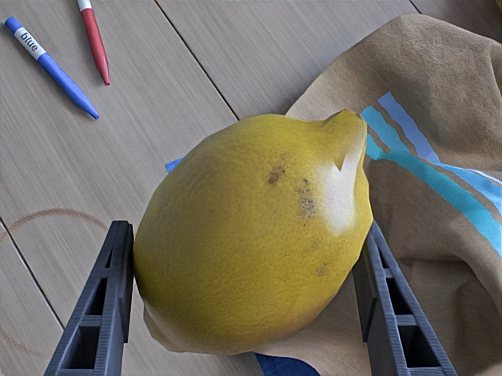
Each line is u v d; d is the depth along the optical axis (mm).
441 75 416
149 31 460
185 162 167
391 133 447
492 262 331
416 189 387
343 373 367
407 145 444
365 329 170
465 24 490
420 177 388
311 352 372
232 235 153
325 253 156
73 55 449
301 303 162
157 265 163
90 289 161
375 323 164
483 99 411
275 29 471
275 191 153
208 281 156
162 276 162
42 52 438
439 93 419
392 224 402
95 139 432
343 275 164
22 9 455
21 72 441
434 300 366
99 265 167
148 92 446
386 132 447
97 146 431
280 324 163
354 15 482
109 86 444
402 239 379
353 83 441
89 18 449
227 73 456
